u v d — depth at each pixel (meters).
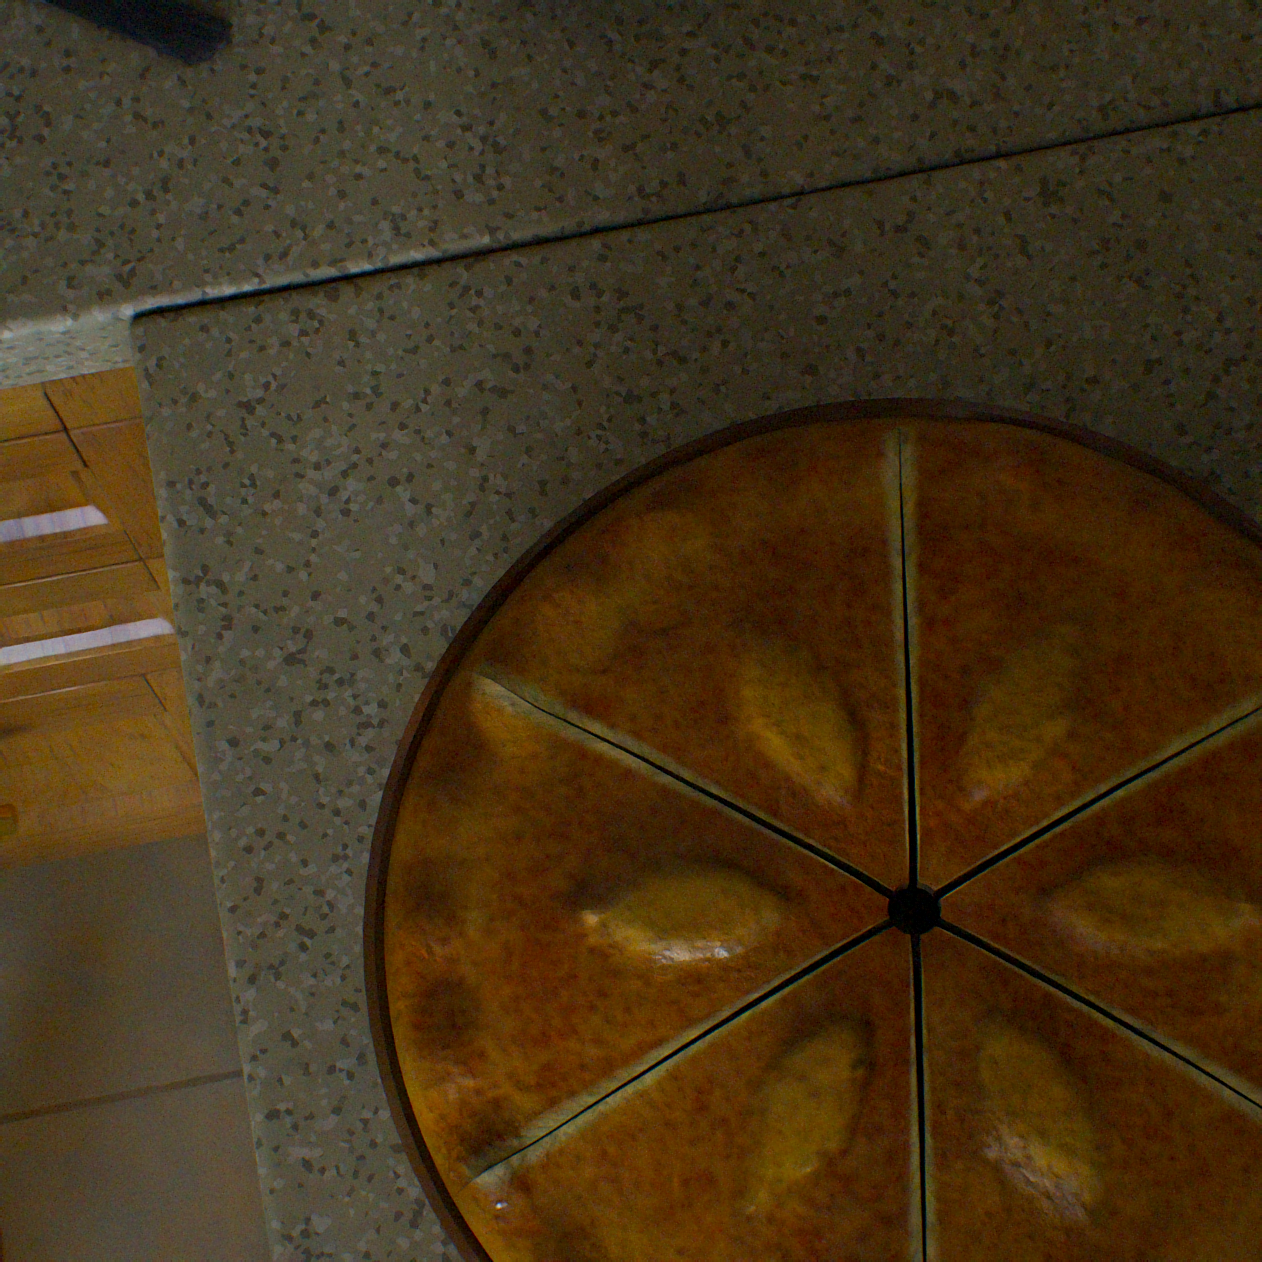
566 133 0.900
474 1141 0.781
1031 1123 0.763
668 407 0.880
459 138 0.900
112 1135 1.750
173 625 1.305
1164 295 0.884
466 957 0.789
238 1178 1.743
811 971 0.798
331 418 0.882
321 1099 0.839
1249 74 0.898
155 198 0.898
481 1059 0.784
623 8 0.908
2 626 1.276
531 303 0.888
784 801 0.786
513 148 0.899
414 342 0.887
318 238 0.894
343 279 0.895
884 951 0.776
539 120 0.901
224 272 0.893
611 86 0.902
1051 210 0.891
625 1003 0.779
